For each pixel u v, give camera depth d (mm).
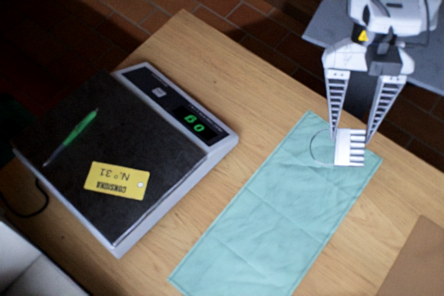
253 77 1020
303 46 2155
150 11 2227
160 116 849
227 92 1000
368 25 595
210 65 1032
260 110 982
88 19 2193
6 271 685
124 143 819
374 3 579
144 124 838
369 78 1249
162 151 814
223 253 839
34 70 2050
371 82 1258
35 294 713
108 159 804
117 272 819
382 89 727
